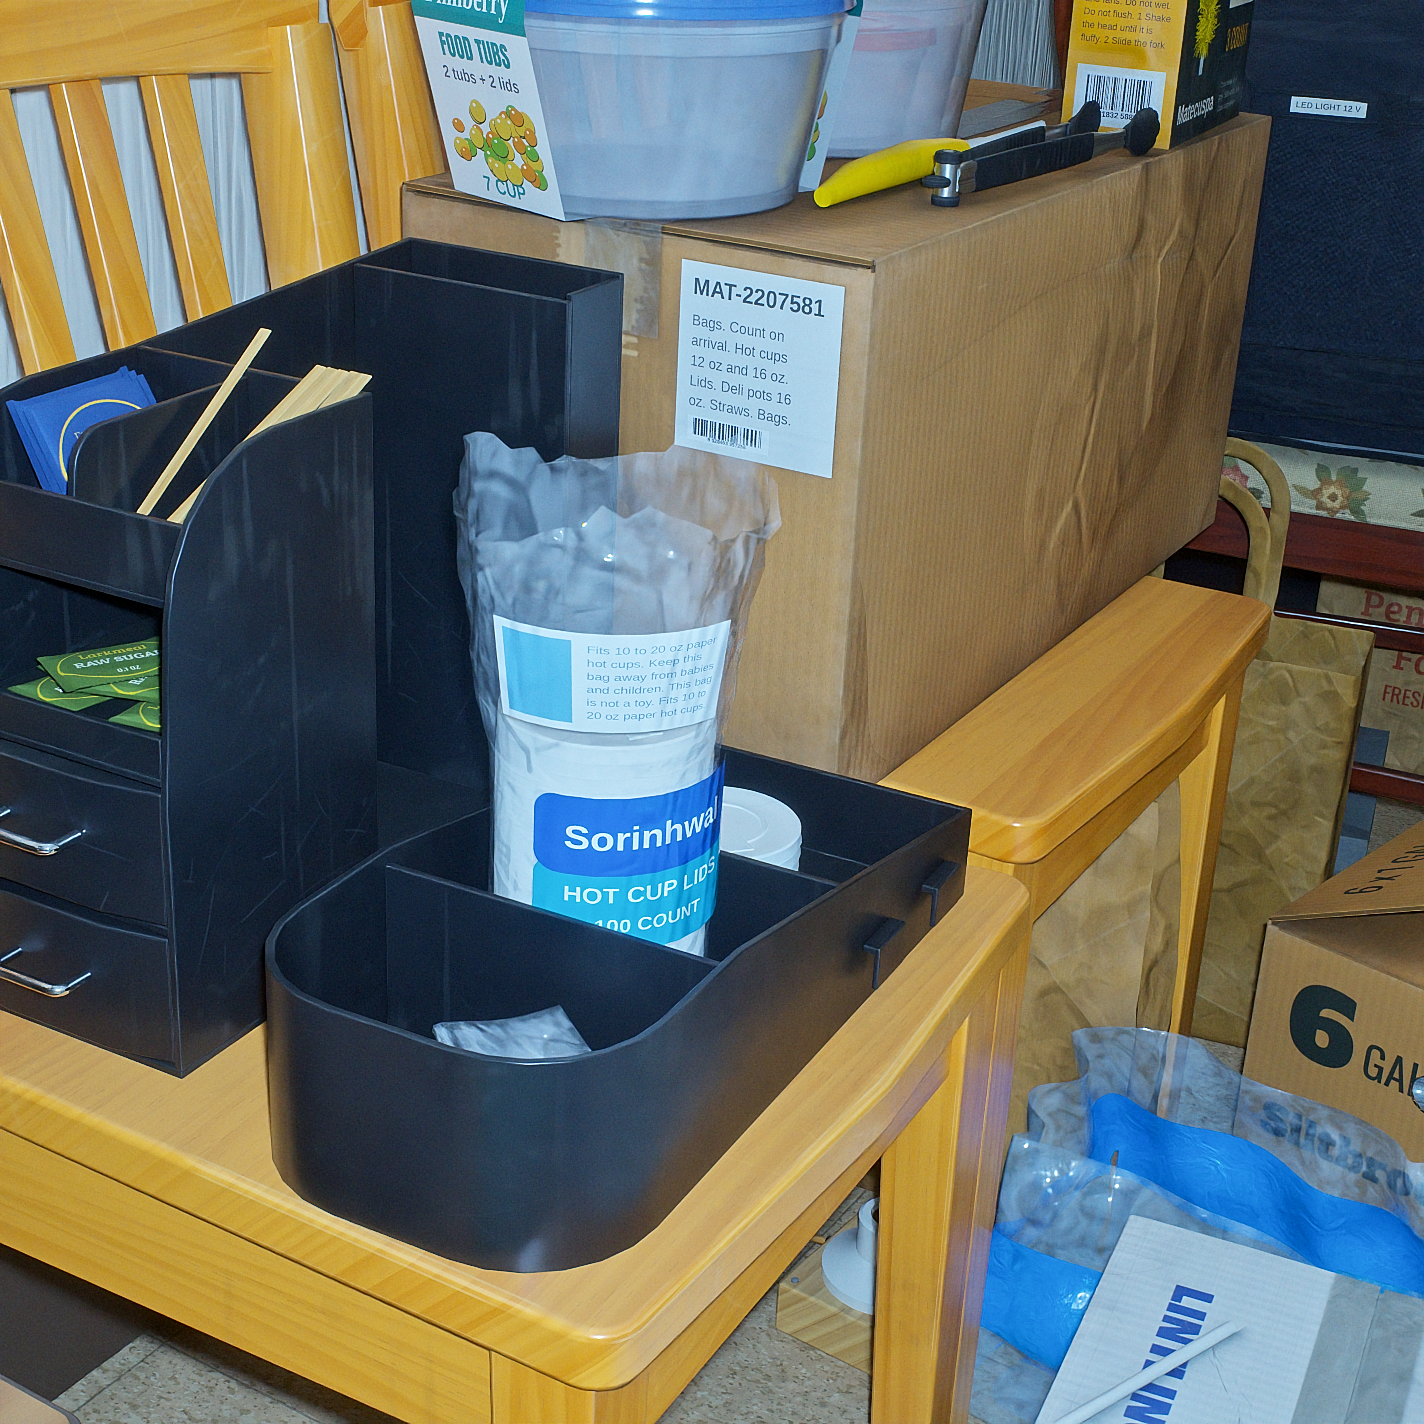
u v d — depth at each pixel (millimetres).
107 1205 977
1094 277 1391
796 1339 1544
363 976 986
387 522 1216
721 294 1168
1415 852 1613
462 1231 865
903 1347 1278
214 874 966
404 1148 864
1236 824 1847
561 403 1136
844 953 1023
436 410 1175
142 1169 942
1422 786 1928
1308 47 1724
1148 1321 1140
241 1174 918
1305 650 1883
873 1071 1011
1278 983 1563
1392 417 1843
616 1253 880
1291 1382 1102
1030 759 1328
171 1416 1447
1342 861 2063
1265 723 1807
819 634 1206
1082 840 1393
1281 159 1732
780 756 1247
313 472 962
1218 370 1663
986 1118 1340
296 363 1148
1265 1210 1535
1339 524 1881
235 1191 916
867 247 1145
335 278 1160
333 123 1228
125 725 974
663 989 931
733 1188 925
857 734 1243
